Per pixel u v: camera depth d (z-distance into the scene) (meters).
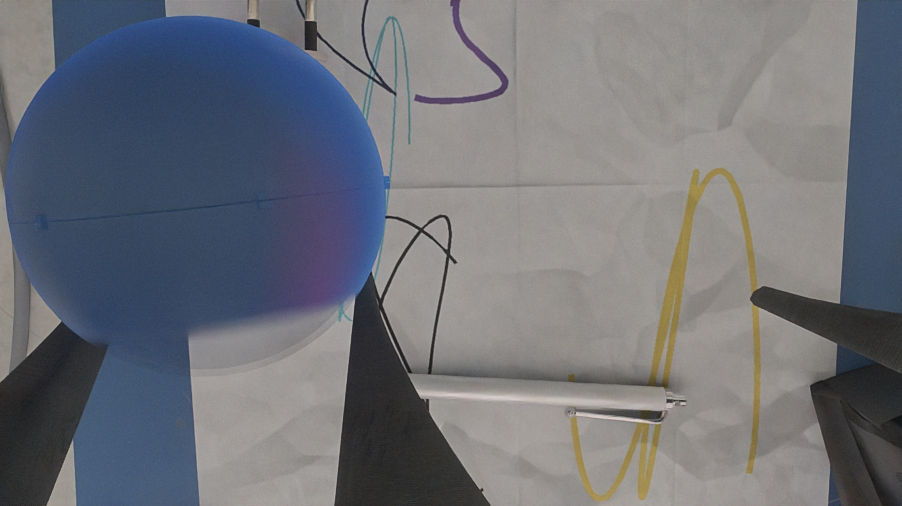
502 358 0.274
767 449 0.282
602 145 0.264
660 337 0.275
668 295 0.272
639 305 0.273
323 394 0.274
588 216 0.267
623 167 0.265
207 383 0.272
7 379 0.160
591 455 0.280
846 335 0.126
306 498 0.279
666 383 0.277
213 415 0.273
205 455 0.276
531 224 0.267
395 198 0.264
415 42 0.257
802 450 0.283
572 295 0.271
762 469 0.283
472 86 0.260
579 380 0.276
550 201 0.266
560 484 0.282
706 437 0.281
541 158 0.264
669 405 0.269
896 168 0.270
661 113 0.263
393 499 0.132
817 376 0.279
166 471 0.277
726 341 0.276
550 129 0.263
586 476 0.281
